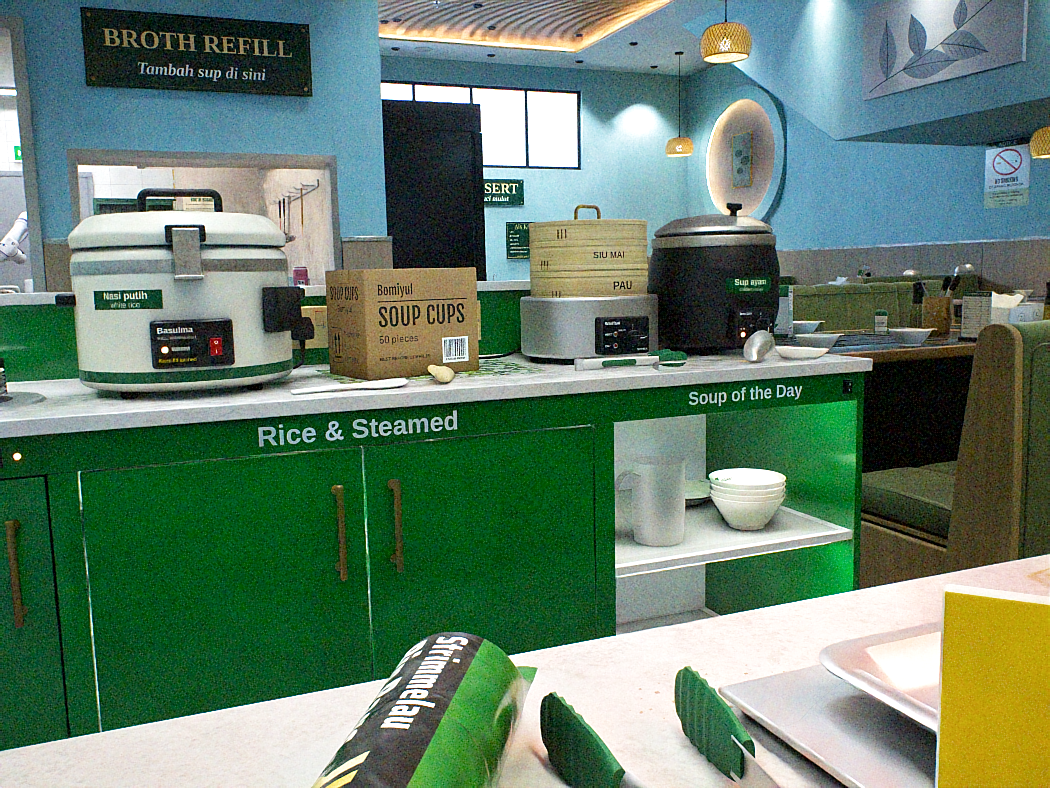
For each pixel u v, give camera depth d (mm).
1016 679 121
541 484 1639
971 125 6723
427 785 256
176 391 1589
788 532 1922
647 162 11677
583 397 1651
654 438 2359
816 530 1932
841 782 340
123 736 386
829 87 7392
